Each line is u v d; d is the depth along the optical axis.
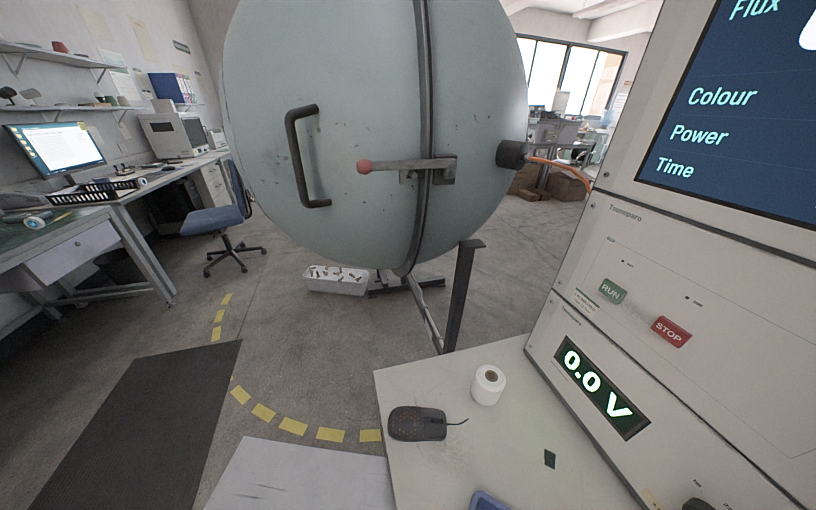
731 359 0.192
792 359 0.159
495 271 2.055
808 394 0.153
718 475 0.204
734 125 0.174
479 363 0.472
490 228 2.782
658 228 0.235
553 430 0.365
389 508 0.367
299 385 1.187
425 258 0.772
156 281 1.511
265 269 2.043
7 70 1.351
